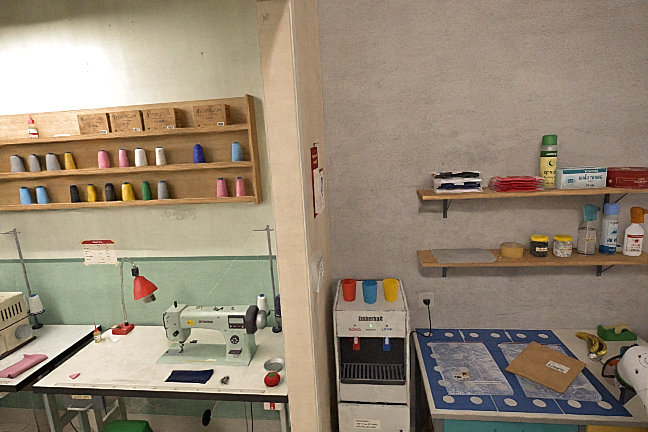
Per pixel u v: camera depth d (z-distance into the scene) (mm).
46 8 1855
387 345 1662
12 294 1985
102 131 1871
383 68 1718
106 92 1909
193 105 1858
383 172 1820
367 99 1756
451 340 1820
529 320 1887
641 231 1600
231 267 2033
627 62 1590
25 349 1972
